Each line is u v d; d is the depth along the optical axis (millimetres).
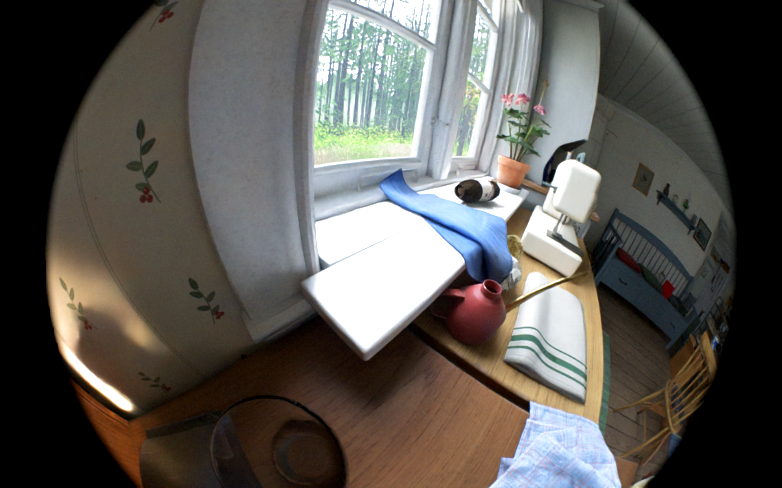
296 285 206
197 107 64
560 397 172
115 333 53
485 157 793
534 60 461
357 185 358
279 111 109
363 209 353
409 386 189
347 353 213
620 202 1381
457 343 249
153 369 92
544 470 85
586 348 228
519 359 213
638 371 672
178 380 122
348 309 179
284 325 189
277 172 135
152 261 85
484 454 124
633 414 401
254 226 140
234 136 95
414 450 132
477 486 95
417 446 136
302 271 204
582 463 60
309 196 166
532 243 432
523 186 821
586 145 1149
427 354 223
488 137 743
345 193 363
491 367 220
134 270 72
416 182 481
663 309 811
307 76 105
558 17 265
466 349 242
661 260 1032
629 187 1225
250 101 90
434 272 237
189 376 135
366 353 150
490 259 298
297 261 192
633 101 610
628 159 1112
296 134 131
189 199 98
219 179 101
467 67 368
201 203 97
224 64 60
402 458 125
